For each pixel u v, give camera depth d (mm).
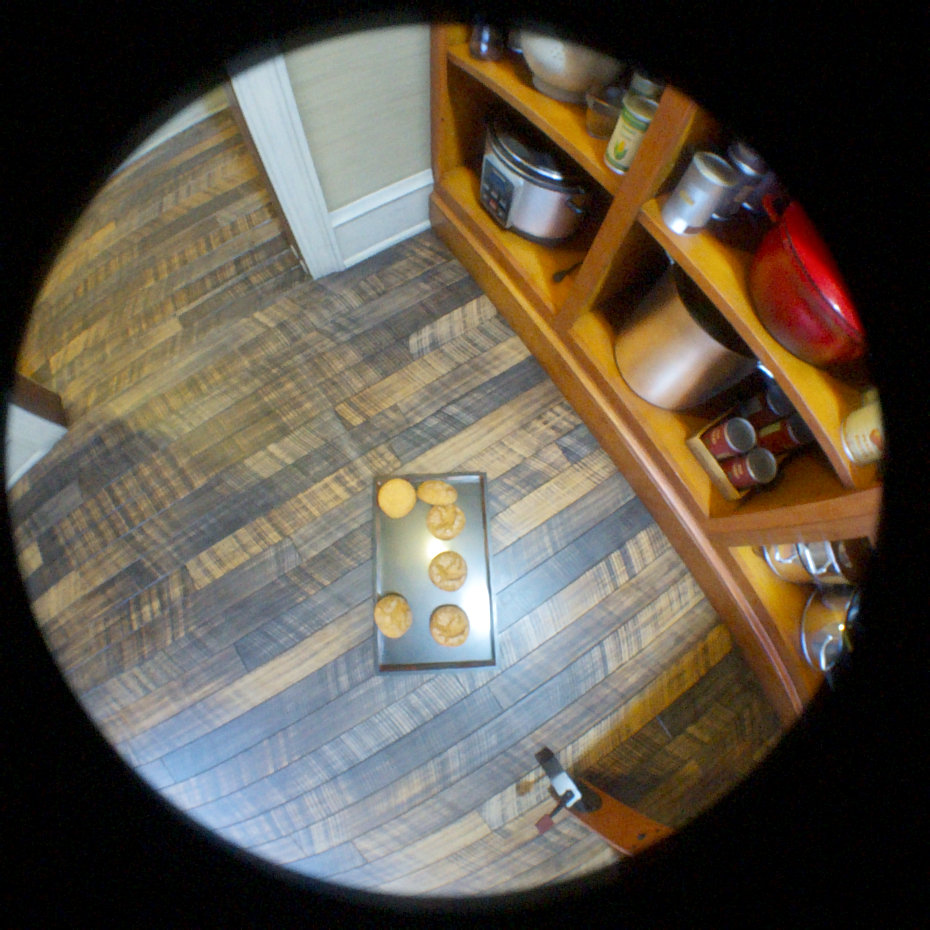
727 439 758
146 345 1109
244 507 1000
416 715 889
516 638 936
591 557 986
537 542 993
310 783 842
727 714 890
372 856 798
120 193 1281
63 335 1120
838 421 505
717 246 573
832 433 500
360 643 928
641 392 877
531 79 671
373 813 829
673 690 907
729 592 863
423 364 1105
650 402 885
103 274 1178
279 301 1149
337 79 684
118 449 1029
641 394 882
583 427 1069
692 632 942
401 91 785
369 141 867
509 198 883
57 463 1015
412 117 864
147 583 945
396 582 955
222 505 1000
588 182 795
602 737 880
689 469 860
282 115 682
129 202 1264
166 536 976
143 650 903
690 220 545
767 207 471
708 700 900
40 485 997
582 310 913
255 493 1009
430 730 881
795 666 760
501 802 841
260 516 996
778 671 805
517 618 948
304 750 862
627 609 956
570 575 975
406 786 848
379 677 909
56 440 1028
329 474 1025
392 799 839
